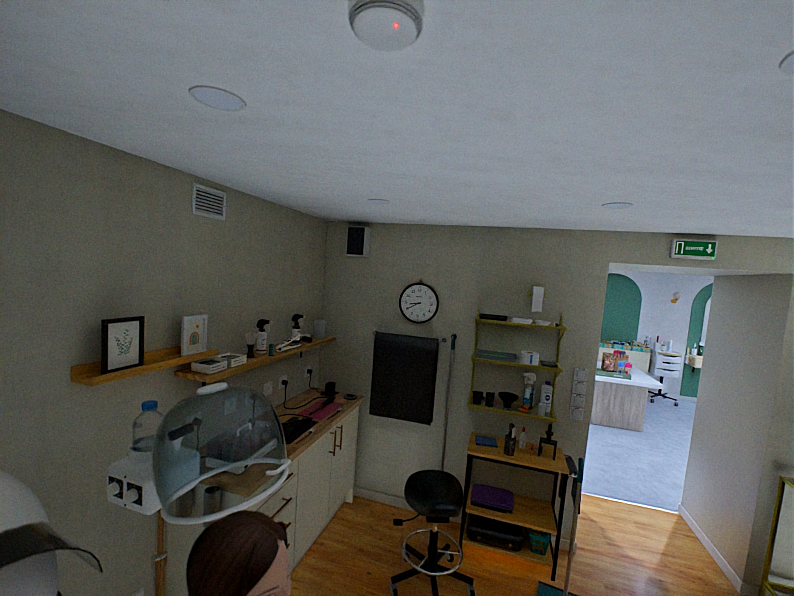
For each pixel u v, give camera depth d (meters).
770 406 2.110
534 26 0.530
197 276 1.698
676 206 1.536
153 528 1.588
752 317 2.343
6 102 0.942
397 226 2.694
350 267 2.820
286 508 1.877
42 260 1.117
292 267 2.449
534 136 0.928
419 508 1.982
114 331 1.282
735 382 2.449
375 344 2.669
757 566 2.153
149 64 0.712
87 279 1.246
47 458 1.176
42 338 1.136
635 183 1.259
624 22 0.507
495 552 2.399
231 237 1.884
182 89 0.809
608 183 1.285
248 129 1.026
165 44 0.641
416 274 2.671
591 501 3.056
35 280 1.104
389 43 0.536
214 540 0.667
